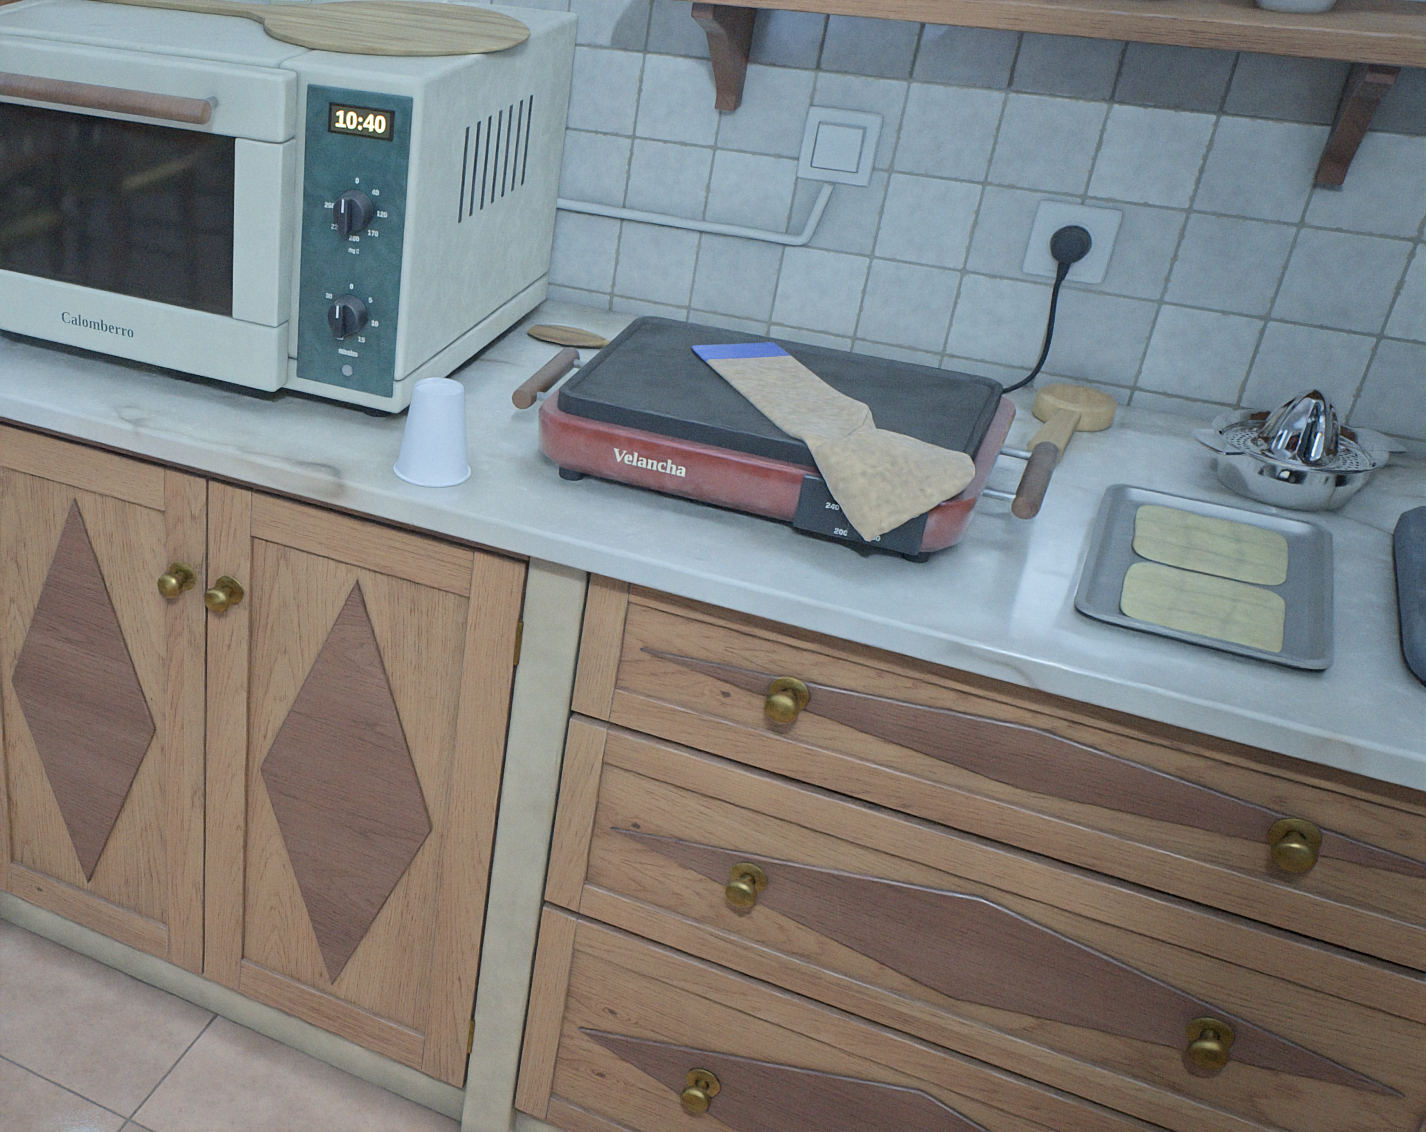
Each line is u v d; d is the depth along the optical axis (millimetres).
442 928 1853
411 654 1721
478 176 1714
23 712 2089
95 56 1669
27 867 2227
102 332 1817
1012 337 1821
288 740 1861
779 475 1468
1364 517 1543
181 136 1658
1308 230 1631
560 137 1906
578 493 1584
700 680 1549
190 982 2179
